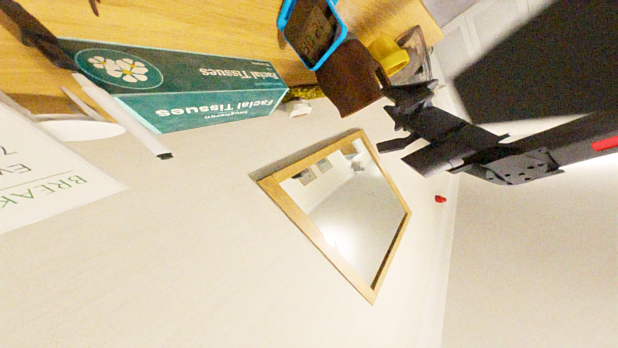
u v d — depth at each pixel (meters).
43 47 0.089
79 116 0.141
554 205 0.965
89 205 0.208
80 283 0.193
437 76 2.139
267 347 0.304
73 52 0.111
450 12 1.555
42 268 0.180
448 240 1.024
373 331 0.494
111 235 0.214
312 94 0.403
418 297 0.719
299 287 0.369
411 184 0.937
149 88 0.134
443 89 2.189
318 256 0.420
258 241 0.332
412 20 0.296
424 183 1.092
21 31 0.084
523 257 0.783
